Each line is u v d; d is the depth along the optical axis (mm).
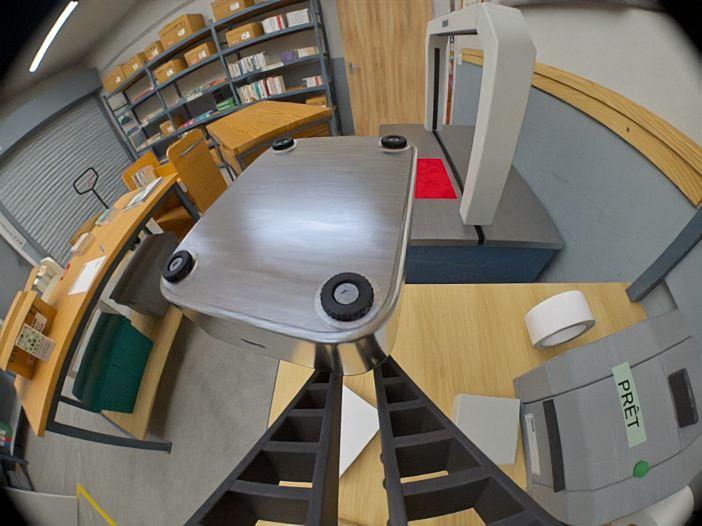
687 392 69
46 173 1337
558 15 283
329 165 93
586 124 401
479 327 354
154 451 946
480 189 527
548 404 189
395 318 58
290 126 868
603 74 262
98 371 762
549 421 178
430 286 411
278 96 2203
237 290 59
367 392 320
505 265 684
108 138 2318
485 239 597
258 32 1609
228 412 1115
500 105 347
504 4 453
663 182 209
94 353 832
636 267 322
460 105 1462
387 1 1406
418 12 1481
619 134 290
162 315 1286
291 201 79
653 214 255
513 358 315
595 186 435
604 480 99
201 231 76
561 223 624
